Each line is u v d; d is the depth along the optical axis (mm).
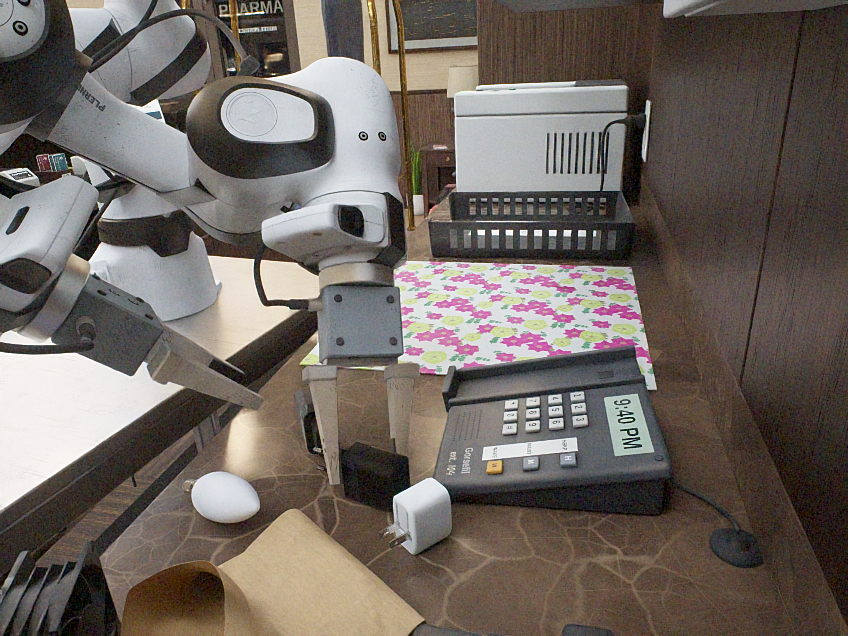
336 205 441
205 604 395
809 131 357
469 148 1410
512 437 506
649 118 1192
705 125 663
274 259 2875
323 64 513
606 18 1626
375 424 592
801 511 340
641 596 389
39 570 332
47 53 312
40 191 368
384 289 499
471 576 412
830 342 314
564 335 751
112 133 538
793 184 380
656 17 1179
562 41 1673
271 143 456
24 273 345
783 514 374
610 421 493
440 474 483
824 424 316
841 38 317
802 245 360
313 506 486
